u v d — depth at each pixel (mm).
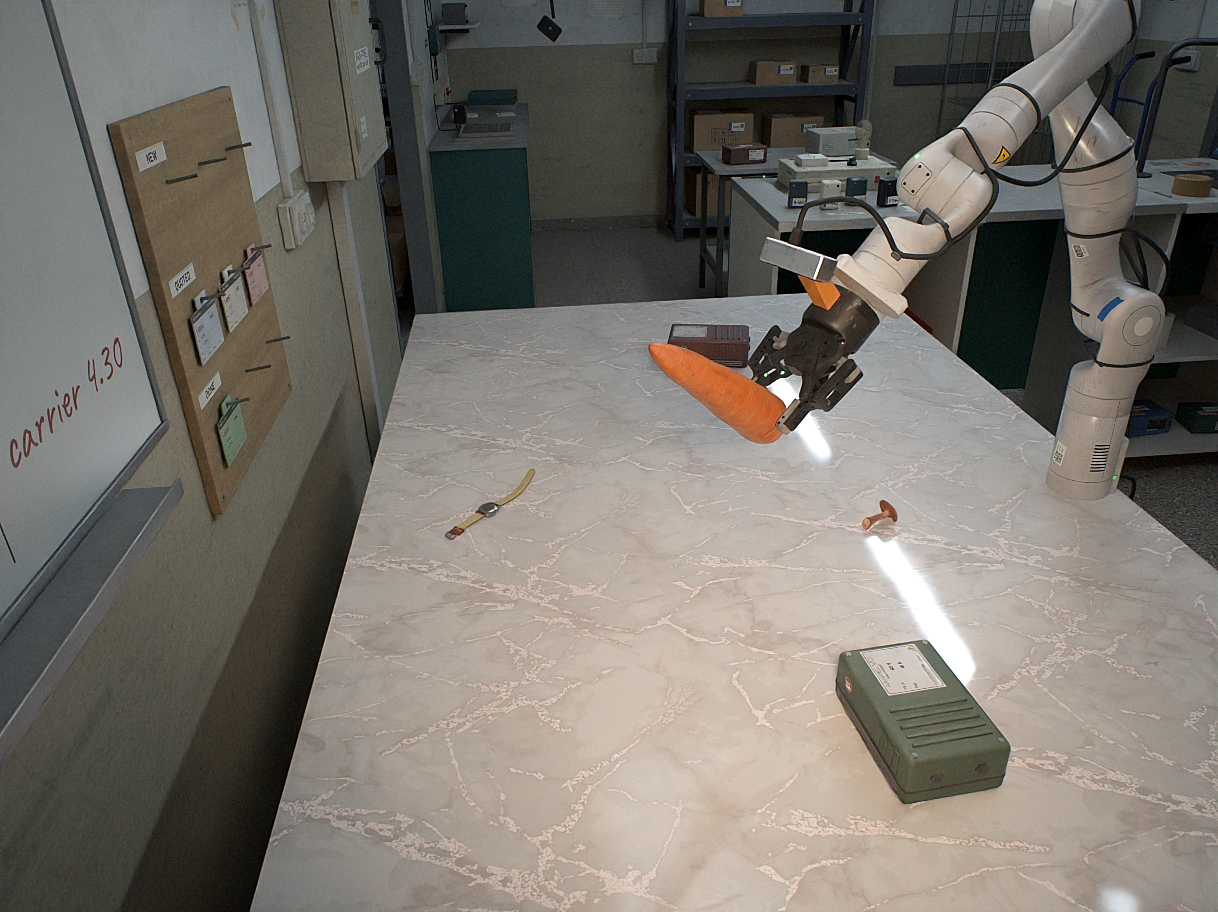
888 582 1222
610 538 1335
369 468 2606
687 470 1515
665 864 840
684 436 1628
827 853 847
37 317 912
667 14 5792
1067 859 835
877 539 1316
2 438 841
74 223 996
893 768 897
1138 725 981
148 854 1111
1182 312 3241
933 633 1126
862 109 5737
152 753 1138
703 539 1327
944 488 1442
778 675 1064
